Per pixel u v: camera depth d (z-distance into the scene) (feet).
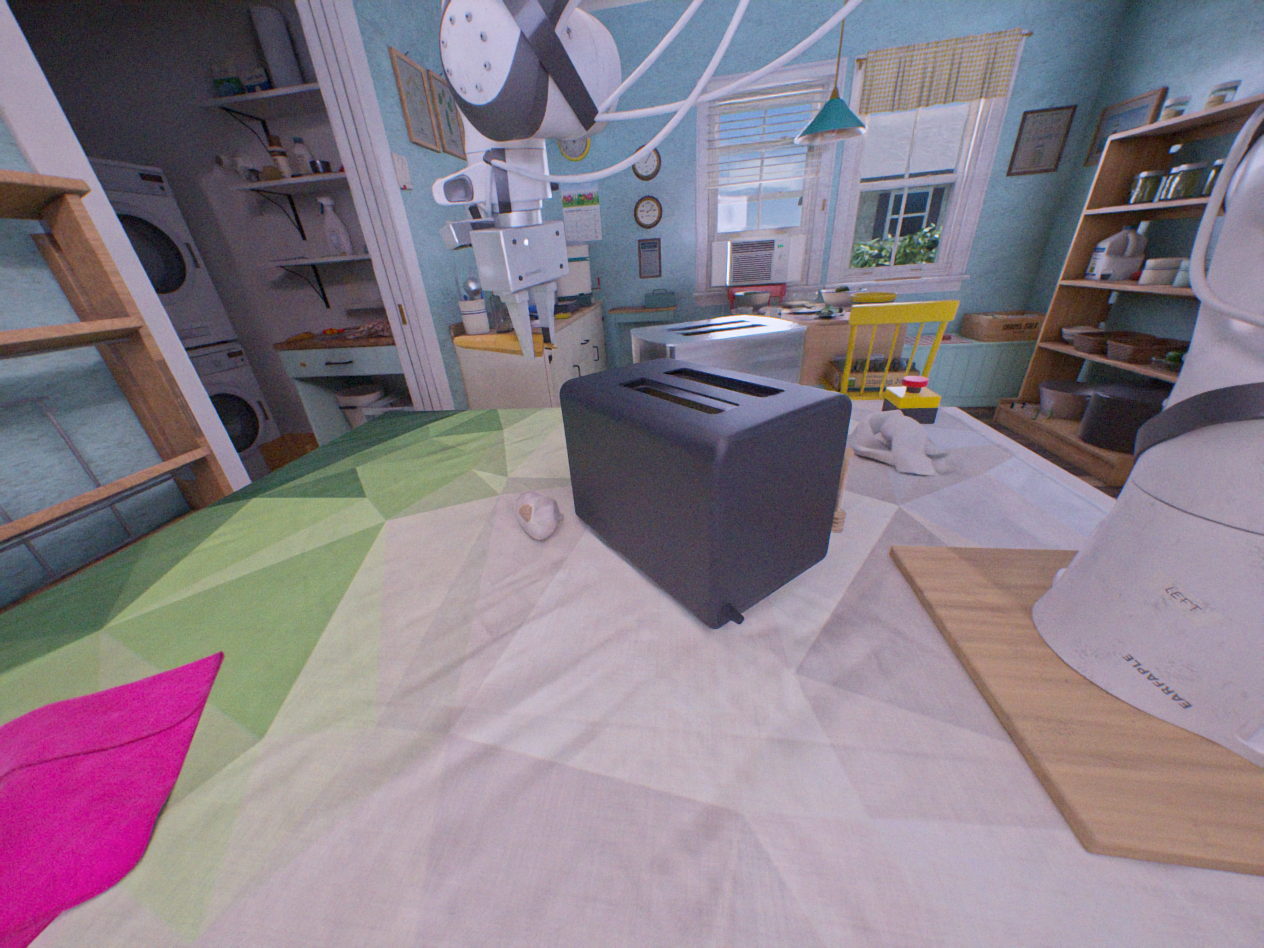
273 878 0.872
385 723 1.151
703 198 10.134
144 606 1.656
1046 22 8.172
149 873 0.896
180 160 7.253
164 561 1.921
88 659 1.435
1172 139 7.045
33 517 2.193
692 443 1.108
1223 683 0.904
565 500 2.150
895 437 2.177
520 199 1.563
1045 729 0.977
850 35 8.627
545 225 1.740
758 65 9.021
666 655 1.280
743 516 1.176
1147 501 0.967
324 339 6.479
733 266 10.399
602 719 1.117
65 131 2.600
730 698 1.144
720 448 1.045
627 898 0.805
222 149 7.078
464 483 2.401
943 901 0.773
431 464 2.671
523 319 1.823
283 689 1.272
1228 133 6.325
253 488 2.542
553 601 1.517
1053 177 9.110
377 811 0.965
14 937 0.819
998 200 9.404
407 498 2.290
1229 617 0.882
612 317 10.961
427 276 6.175
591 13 9.057
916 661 1.204
